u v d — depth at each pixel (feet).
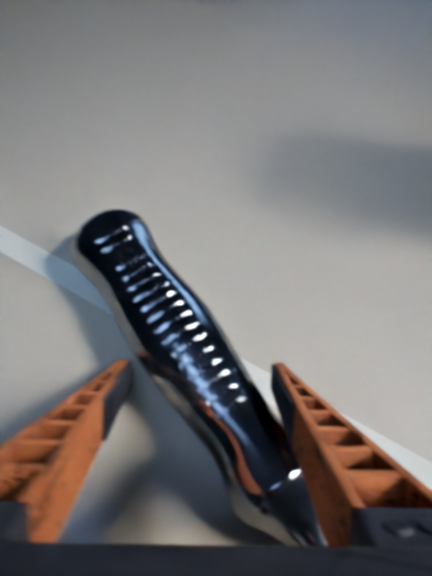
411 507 0.320
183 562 0.206
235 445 0.540
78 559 0.206
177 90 0.988
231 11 1.141
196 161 0.891
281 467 0.518
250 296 0.753
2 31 1.054
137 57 1.035
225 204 0.843
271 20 1.132
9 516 0.269
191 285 0.757
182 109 0.960
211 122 0.946
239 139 0.927
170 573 0.199
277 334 0.723
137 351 0.616
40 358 0.683
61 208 0.819
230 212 0.835
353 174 0.897
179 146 0.908
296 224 0.830
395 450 0.645
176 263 0.776
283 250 0.801
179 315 0.609
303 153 0.917
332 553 0.215
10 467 0.326
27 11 1.096
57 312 0.720
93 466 0.614
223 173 0.880
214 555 0.211
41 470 0.322
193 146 0.910
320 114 0.976
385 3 1.196
